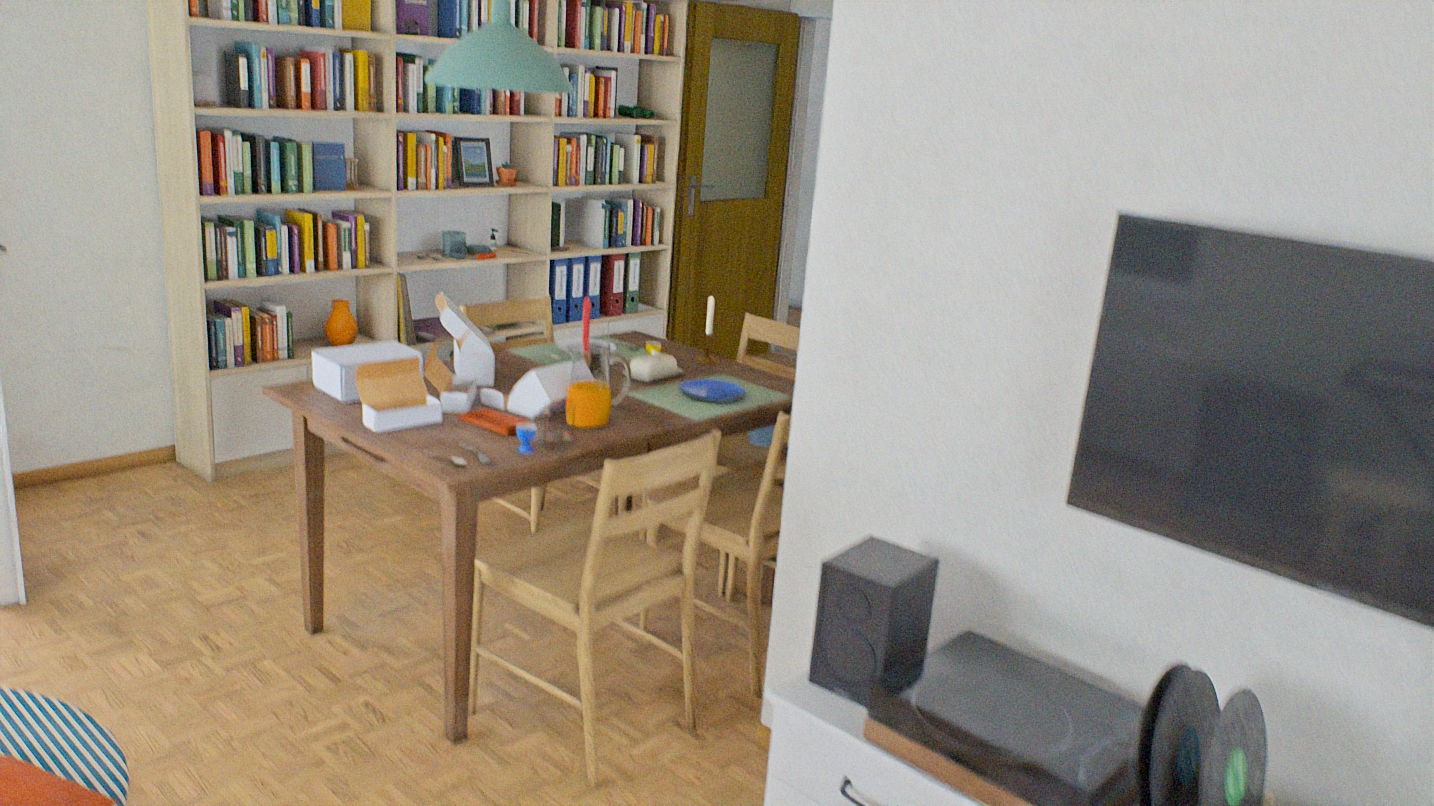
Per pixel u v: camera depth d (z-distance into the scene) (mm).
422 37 4574
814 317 2658
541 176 5242
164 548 3851
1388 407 1776
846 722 2275
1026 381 2309
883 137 2448
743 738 3042
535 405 3065
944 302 2410
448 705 2886
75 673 3095
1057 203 2202
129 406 4436
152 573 3674
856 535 2678
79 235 4153
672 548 4170
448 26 4723
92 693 3011
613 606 2758
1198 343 1959
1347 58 1828
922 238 2422
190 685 3081
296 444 3211
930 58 2340
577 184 5372
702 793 2802
